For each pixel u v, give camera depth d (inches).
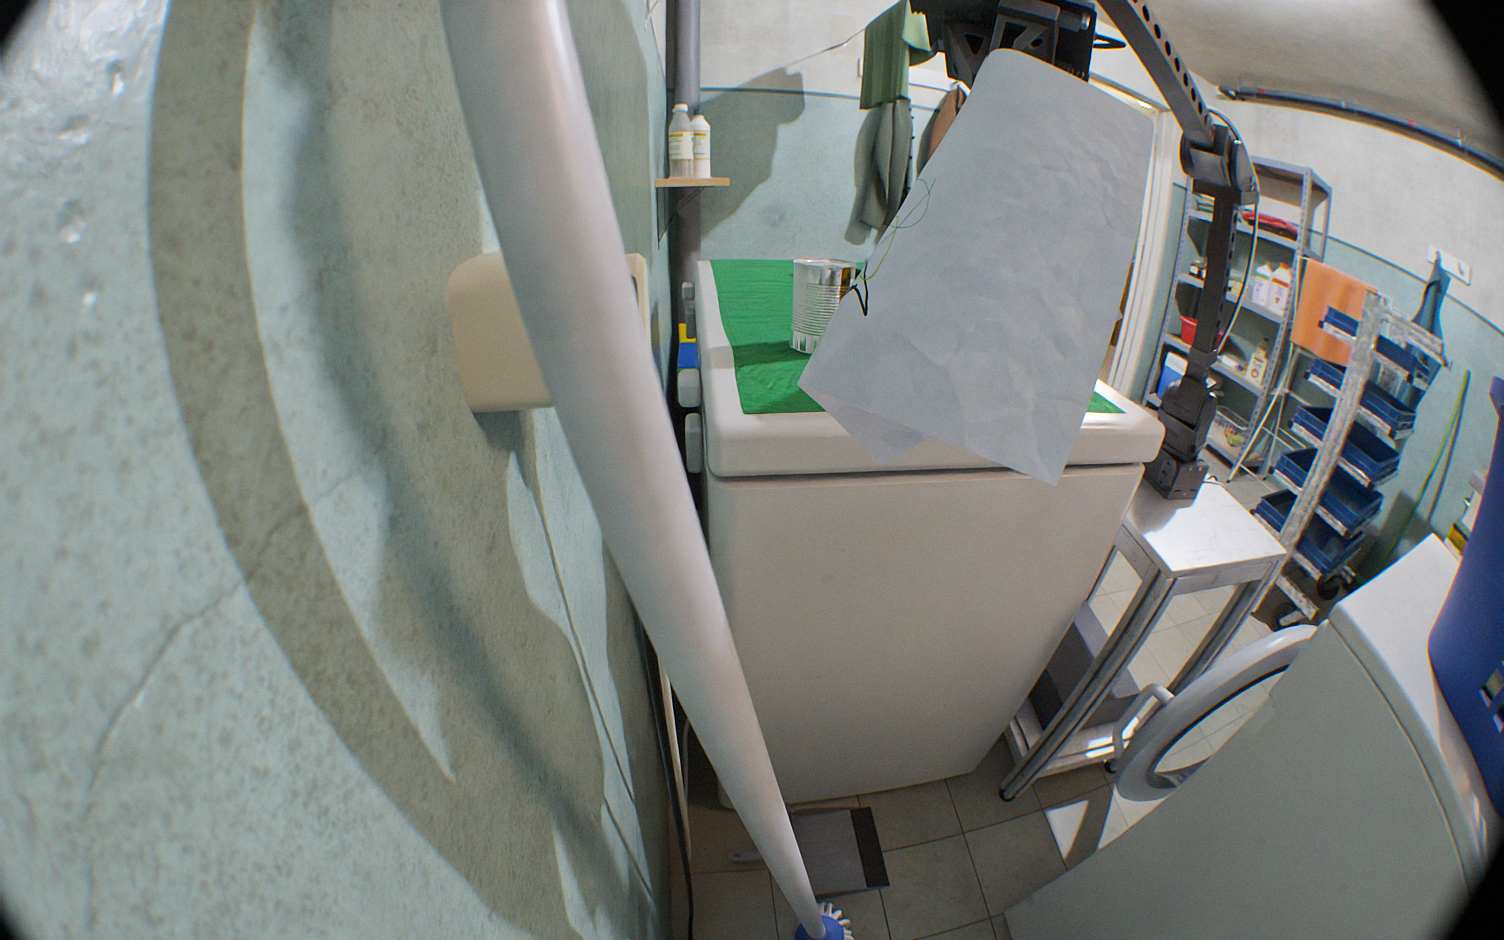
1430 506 31.37
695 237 84.07
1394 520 41.23
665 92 69.17
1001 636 25.90
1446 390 25.43
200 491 2.34
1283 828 8.40
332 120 3.21
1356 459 31.19
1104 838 29.72
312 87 2.75
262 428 3.03
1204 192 16.38
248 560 2.81
